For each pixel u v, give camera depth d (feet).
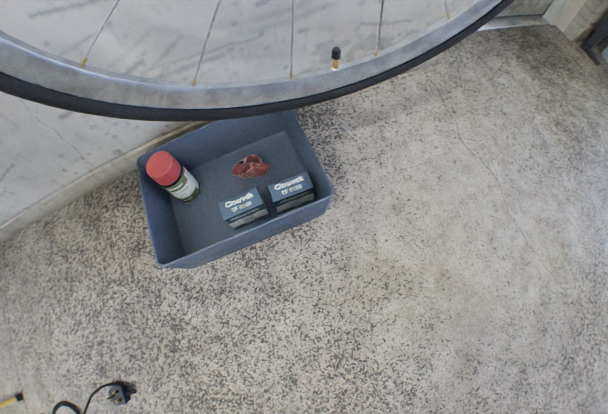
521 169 2.051
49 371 1.763
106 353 1.816
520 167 2.058
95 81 0.646
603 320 1.547
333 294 1.877
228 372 1.749
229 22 1.425
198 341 1.828
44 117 1.375
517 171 2.048
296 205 2.015
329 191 1.718
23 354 1.811
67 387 1.718
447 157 2.131
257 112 1.059
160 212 1.901
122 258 2.056
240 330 1.840
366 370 1.696
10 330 1.889
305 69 2.032
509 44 2.547
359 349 1.746
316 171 1.838
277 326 1.835
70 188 2.085
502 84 2.350
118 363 1.789
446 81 2.380
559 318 1.630
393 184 2.091
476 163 2.097
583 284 1.680
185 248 2.030
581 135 2.116
